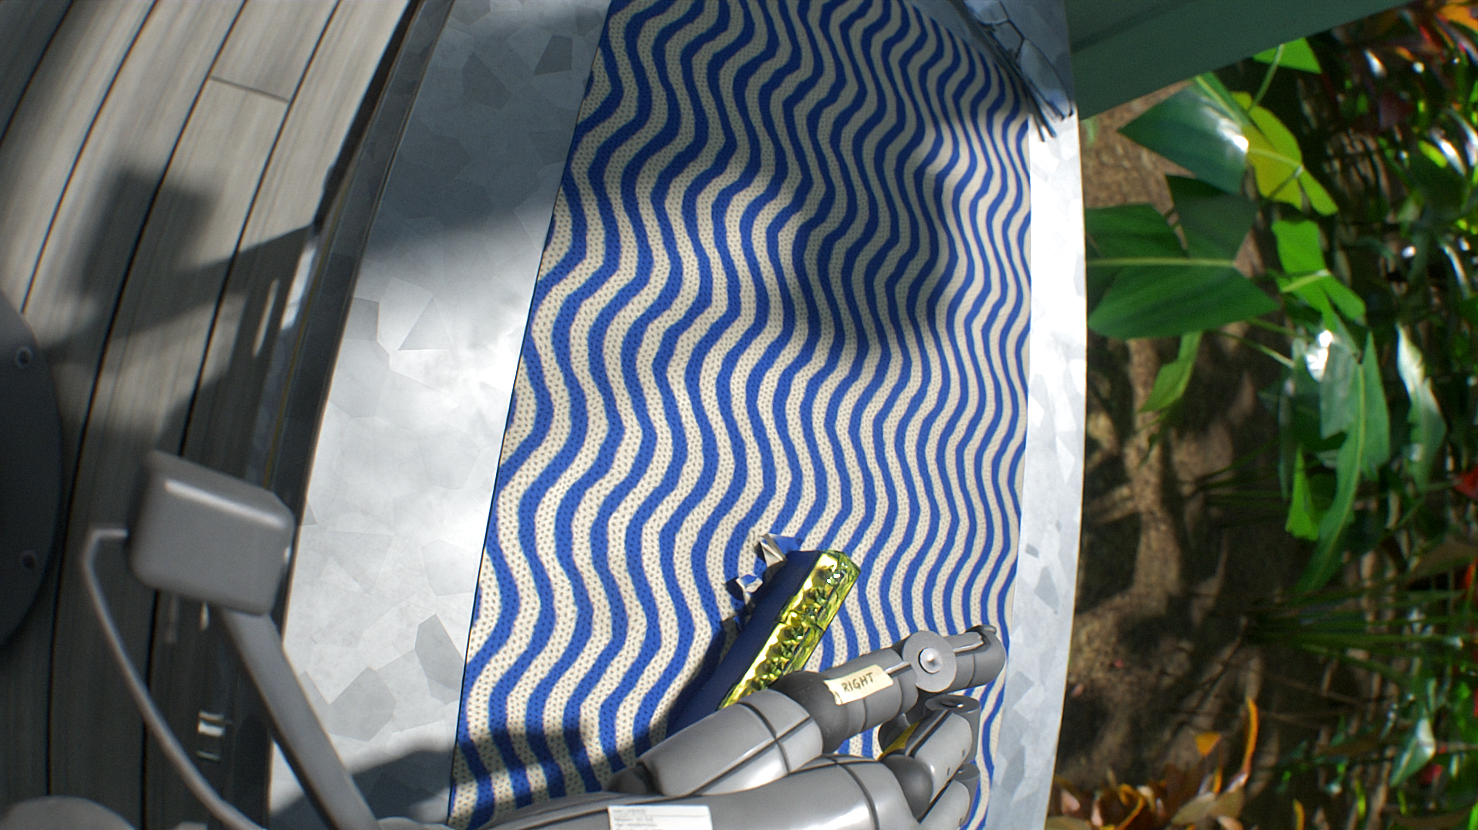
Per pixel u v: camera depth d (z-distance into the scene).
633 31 0.331
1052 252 0.477
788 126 0.371
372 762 0.237
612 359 0.307
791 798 0.165
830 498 0.354
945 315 0.411
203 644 0.891
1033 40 0.512
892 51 0.421
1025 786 0.407
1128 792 1.753
